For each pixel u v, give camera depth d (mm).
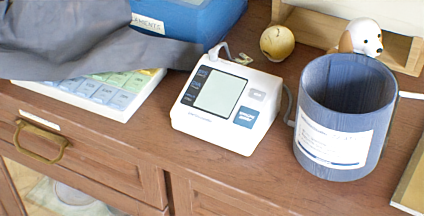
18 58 891
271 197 754
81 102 874
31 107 893
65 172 1035
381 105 772
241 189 765
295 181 772
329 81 791
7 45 920
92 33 957
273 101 813
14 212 1302
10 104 921
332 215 731
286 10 1000
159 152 815
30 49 934
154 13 946
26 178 1361
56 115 875
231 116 799
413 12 849
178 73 938
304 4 935
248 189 764
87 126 856
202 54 936
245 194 761
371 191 757
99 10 955
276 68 941
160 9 933
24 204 1387
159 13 940
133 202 981
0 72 874
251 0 1086
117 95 867
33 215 1436
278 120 855
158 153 814
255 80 819
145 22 970
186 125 823
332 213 734
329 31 994
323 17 1024
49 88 889
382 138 738
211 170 789
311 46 981
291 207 742
